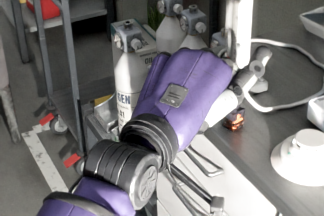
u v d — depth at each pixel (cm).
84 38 354.4
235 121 116.5
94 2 347.6
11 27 370.2
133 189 80.3
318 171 103.9
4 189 243.8
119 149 83.2
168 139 87.6
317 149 104.5
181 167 139.5
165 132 87.8
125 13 336.3
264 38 149.9
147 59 246.0
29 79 316.7
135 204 82.0
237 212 119.2
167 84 95.5
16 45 349.8
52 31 363.6
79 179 85.0
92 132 212.0
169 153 88.1
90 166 82.7
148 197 84.7
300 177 104.4
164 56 100.5
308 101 125.0
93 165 82.5
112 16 341.5
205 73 95.7
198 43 188.5
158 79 97.5
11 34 362.1
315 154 104.7
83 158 243.7
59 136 273.1
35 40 354.3
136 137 92.9
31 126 280.5
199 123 92.8
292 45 144.8
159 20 484.3
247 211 115.2
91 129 212.2
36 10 242.9
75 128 243.0
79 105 227.3
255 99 126.9
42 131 276.8
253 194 111.1
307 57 141.2
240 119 117.3
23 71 324.0
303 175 104.4
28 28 322.0
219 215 84.5
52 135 274.0
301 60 140.1
